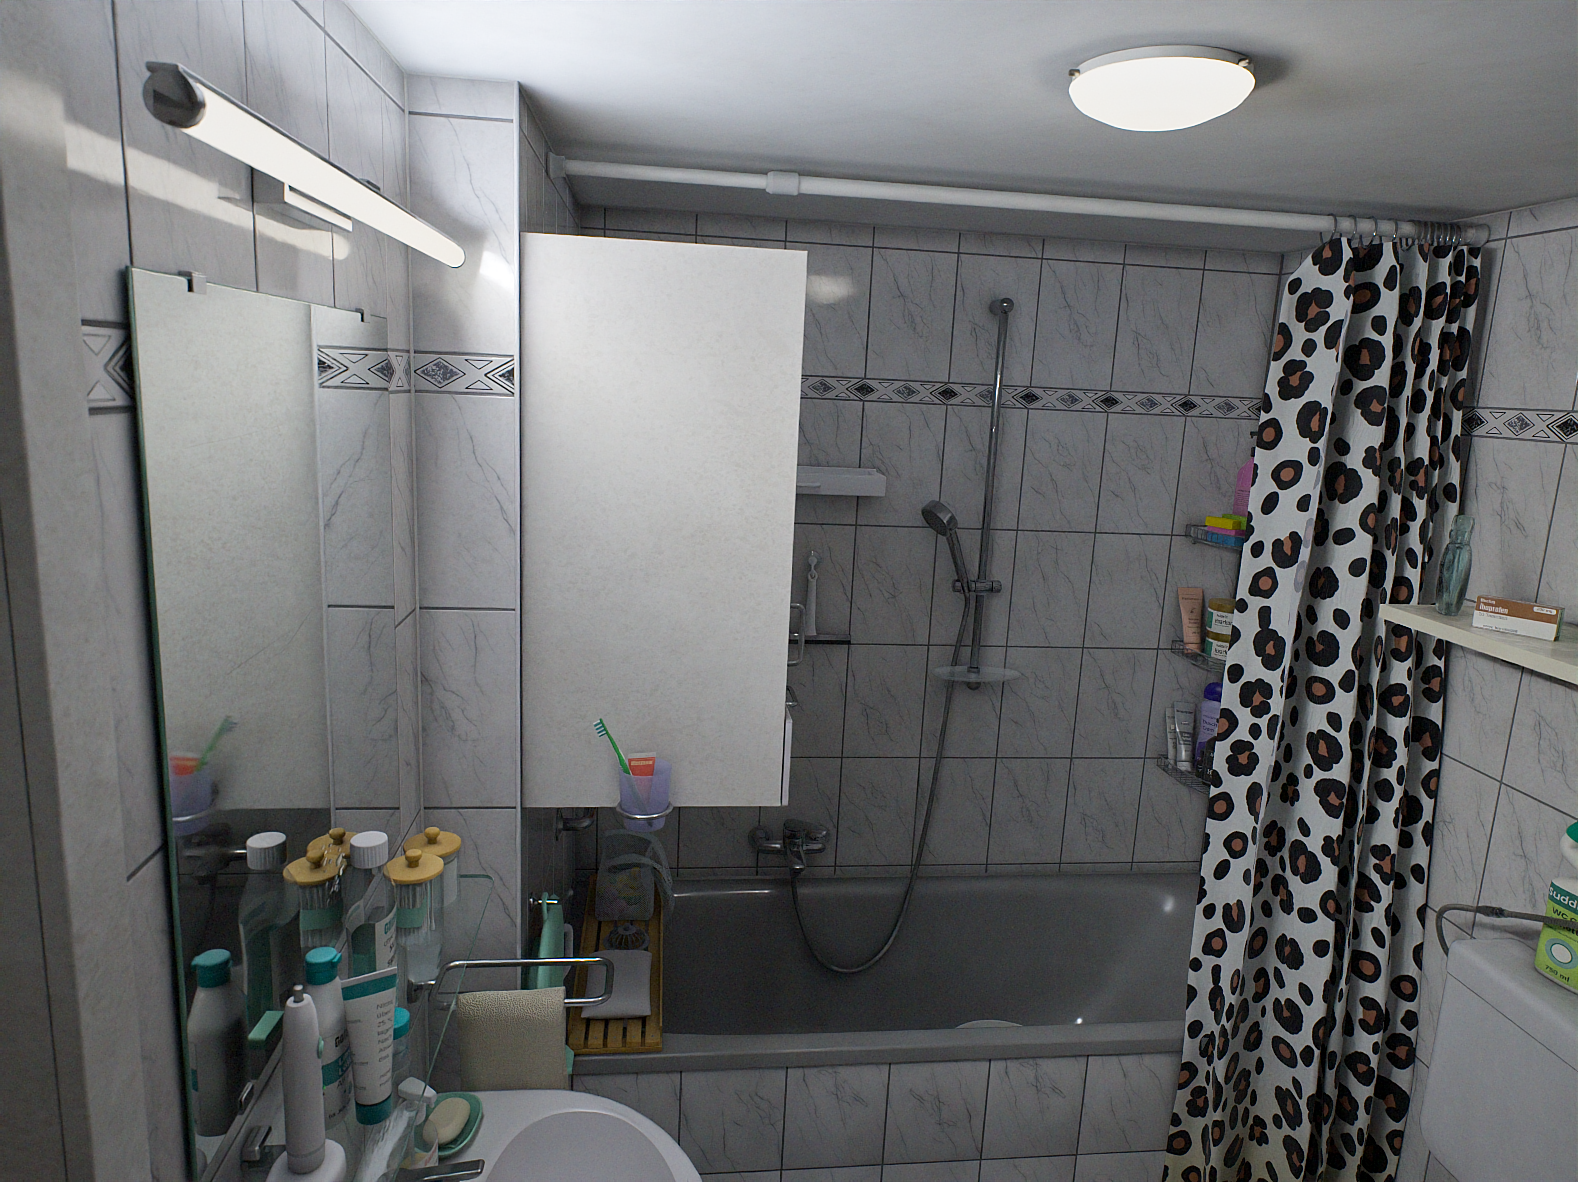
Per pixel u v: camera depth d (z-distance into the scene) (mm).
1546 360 1753
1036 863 2757
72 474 564
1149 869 2802
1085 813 2743
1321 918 1968
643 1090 1967
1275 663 1965
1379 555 1941
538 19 1087
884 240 2385
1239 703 2015
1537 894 1745
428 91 1314
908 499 2514
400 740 1367
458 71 1295
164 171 691
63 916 572
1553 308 1741
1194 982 2078
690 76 1267
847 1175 2062
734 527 1495
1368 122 1321
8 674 543
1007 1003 2709
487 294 1371
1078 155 1582
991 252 2421
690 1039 2000
